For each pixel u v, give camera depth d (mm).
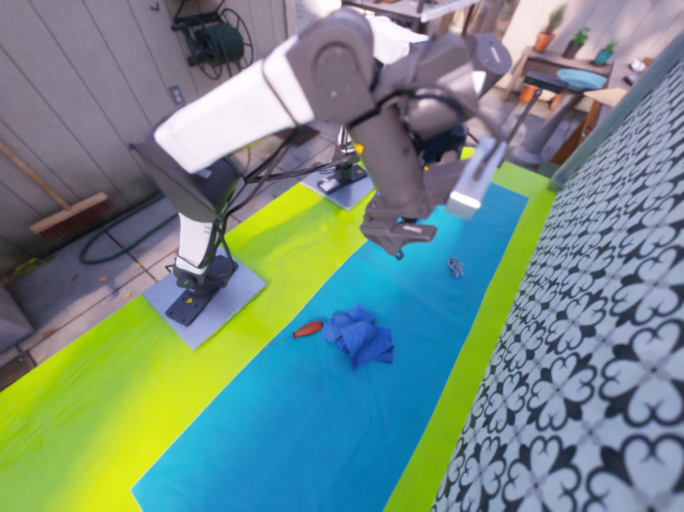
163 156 286
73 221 1593
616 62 1530
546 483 272
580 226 591
